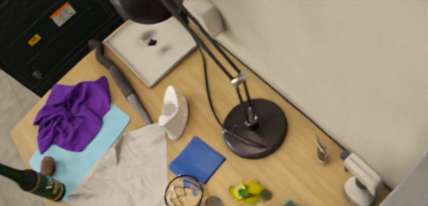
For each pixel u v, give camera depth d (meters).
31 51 1.290
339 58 0.519
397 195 0.348
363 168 0.607
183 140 0.848
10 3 1.063
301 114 0.865
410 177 0.353
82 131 0.848
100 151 0.840
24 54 1.268
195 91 0.891
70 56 1.490
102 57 0.905
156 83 0.896
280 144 0.834
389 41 0.396
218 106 0.876
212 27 0.767
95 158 0.834
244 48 0.817
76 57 1.524
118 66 0.927
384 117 0.561
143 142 0.847
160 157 0.834
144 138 0.848
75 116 0.871
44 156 0.839
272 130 0.831
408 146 0.575
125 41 0.951
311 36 0.528
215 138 0.848
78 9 1.354
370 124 0.623
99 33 1.544
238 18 0.690
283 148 0.838
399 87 0.459
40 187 0.710
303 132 0.850
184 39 0.943
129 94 0.861
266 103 0.855
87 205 0.797
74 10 1.340
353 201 0.741
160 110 0.876
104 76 0.911
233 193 0.803
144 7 0.543
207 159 0.827
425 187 0.350
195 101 0.882
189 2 0.739
